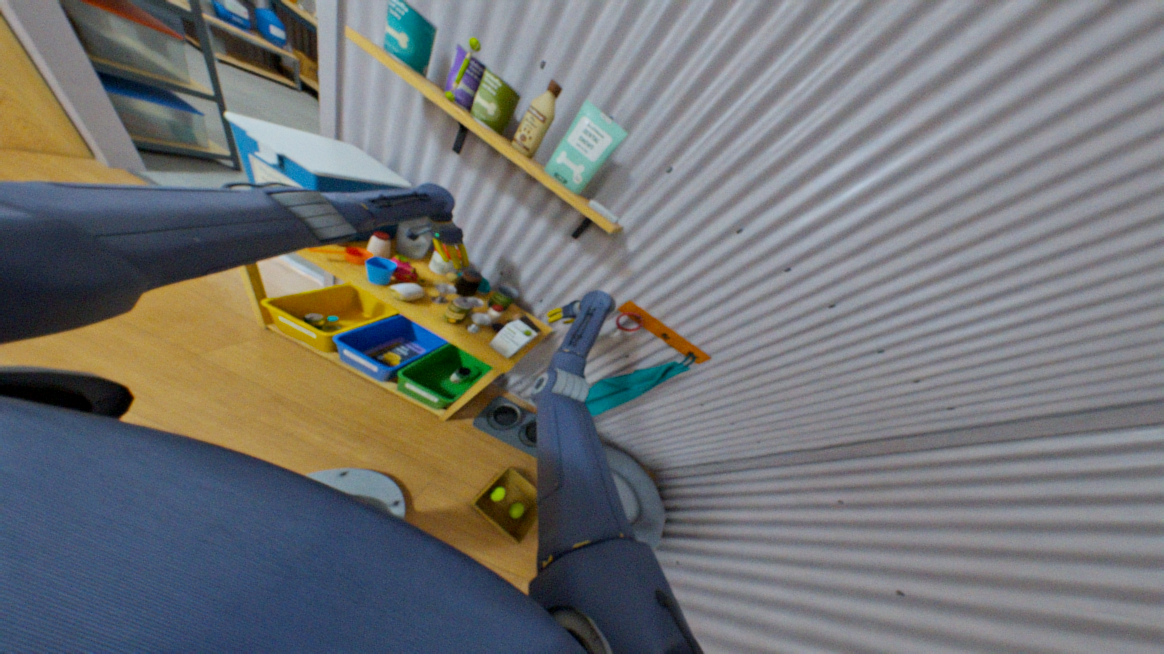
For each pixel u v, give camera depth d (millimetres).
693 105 570
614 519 226
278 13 2641
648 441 1526
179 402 816
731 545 1145
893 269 659
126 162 1221
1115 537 614
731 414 1195
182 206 208
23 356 717
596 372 1260
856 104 502
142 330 884
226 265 235
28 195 147
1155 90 411
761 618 914
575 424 346
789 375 952
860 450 1090
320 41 662
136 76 1134
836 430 1084
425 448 1110
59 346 763
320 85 730
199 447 63
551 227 832
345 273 708
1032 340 688
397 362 1255
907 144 523
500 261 967
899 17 427
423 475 1038
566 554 189
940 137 502
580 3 511
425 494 998
